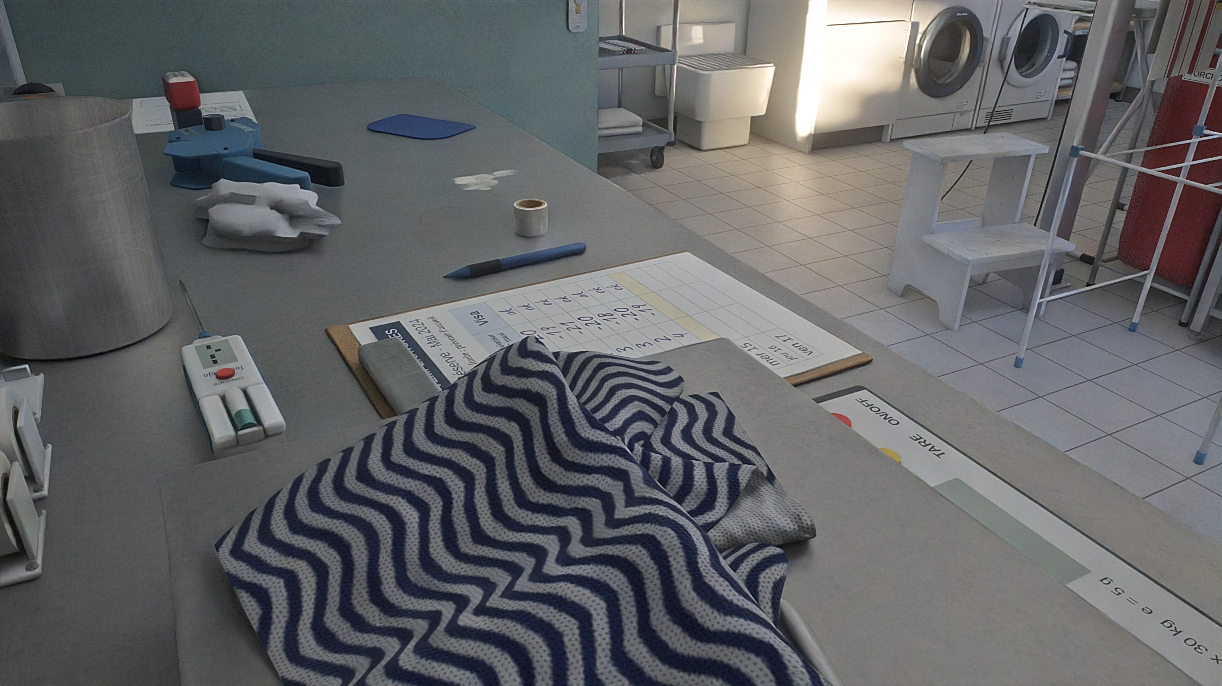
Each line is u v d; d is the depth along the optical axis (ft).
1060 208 7.325
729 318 2.107
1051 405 7.457
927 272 8.913
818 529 1.073
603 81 14.309
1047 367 8.055
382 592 0.924
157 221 2.673
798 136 14.529
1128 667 0.890
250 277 2.312
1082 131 7.022
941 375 7.885
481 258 2.458
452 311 2.113
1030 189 12.897
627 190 12.500
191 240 2.539
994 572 1.011
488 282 2.311
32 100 1.977
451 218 2.746
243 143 3.041
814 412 1.313
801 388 1.851
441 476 1.022
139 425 1.680
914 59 14.576
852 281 9.742
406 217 2.746
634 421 1.209
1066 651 0.907
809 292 9.455
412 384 1.721
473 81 5.628
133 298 1.932
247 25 4.865
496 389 1.087
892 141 15.222
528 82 5.814
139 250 1.927
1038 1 9.382
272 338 2.008
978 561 1.027
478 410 1.076
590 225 2.713
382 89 4.422
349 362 1.889
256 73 4.988
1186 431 7.134
